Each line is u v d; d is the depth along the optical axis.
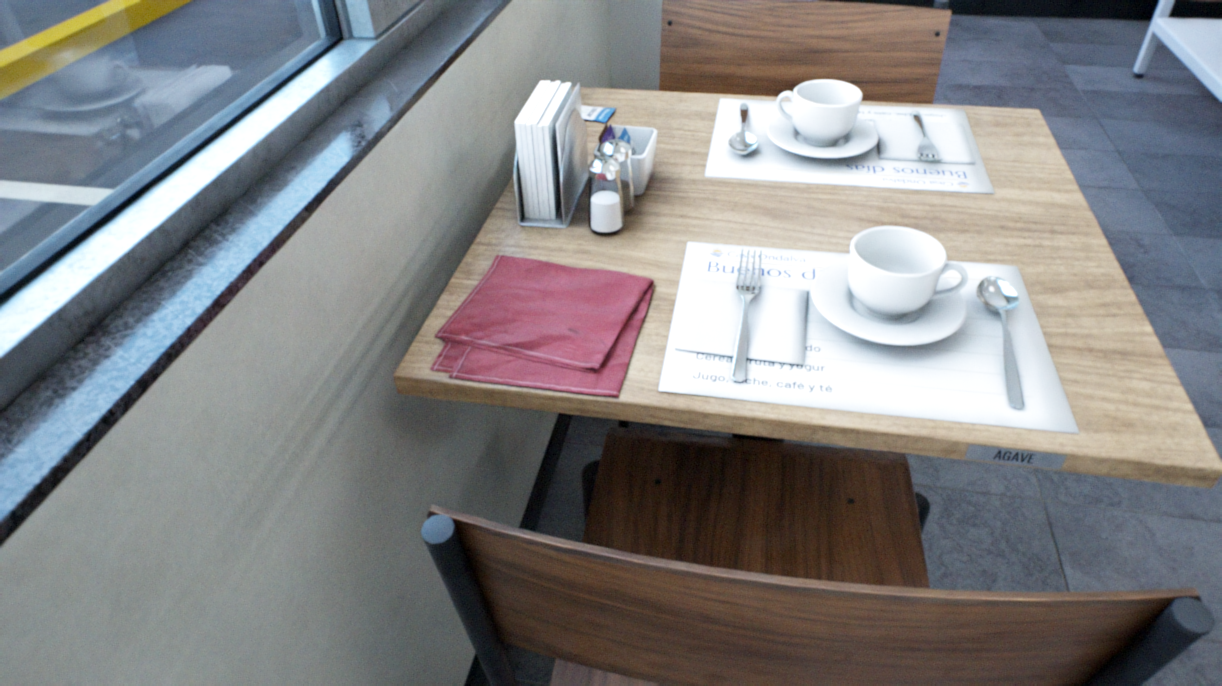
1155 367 0.731
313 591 0.749
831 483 1.027
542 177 0.922
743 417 0.700
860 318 0.769
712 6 1.370
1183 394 0.703
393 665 0.953
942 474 1.618
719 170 1.046
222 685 0.624
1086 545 1.478
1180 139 2.735
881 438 0.685
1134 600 0.466
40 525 0.444
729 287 0.838
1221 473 0.640
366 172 0.769
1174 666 1.295
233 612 0.629
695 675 0.604
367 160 0.768
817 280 0.813
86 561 0.479
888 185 1.004
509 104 1.169
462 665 1.213
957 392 0.712
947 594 0.473
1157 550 1.466
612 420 1.761
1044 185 0.995
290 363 0.673
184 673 0.578
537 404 0.738
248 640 0.653
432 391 0.754
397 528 0.924
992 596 0.471
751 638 0.536
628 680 0.831
